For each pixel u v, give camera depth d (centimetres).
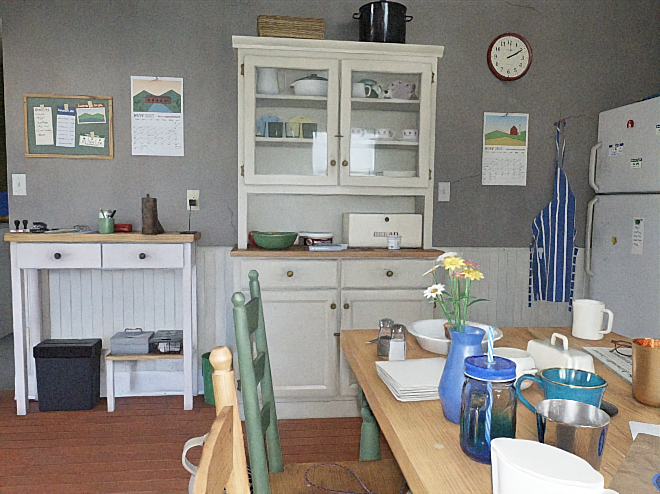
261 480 100.2
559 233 316.7
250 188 274.7
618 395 103.3
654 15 323.5
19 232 269.6
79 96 288.4
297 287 268.9
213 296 307.6
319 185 277.0
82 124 290.3
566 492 54.8
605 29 320.7
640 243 284.1
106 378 303.3
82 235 269.6
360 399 145.0
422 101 279.0
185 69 295.0
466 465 74.8
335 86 273.2
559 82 320.3
